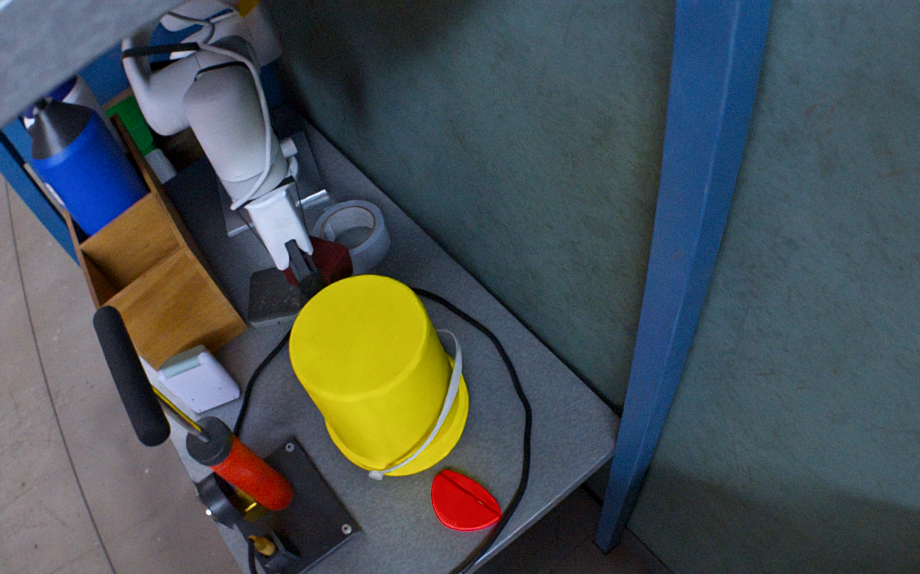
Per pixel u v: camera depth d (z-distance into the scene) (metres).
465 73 0.579
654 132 0.412
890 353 0.330
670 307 0.444
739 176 0.367
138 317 0.762
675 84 0.303
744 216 0.385
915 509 0.374
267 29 0.835
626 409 0.633
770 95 0.306
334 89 0.945
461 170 0.735
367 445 0.693
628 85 0.403
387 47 0.685
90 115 0.736
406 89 0.718
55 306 1.764
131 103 1.896
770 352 0.444
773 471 0.537
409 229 0.977
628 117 0.425
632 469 0.730
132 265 0.869
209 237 1.035
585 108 0.461
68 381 1.589
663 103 0.385
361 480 0.761
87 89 0.829
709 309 0.484
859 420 0.389
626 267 0.558
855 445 0.407
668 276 0.423
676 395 0.623
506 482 0.736
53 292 1.801
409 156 0.854
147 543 1.293
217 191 1.099
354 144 1.041
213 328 0.867
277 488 0.706
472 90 0.590
